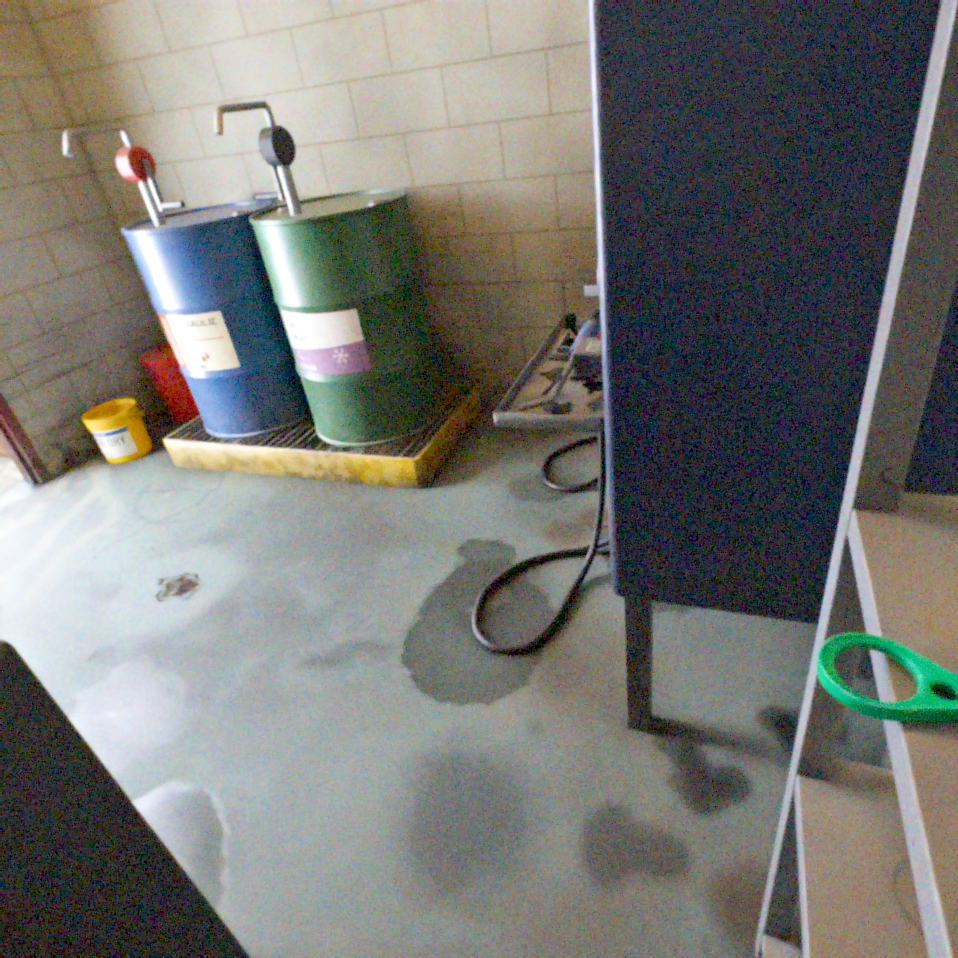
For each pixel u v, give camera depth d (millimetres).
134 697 1702
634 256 859
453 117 2340
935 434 853
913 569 477
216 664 1769
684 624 1681
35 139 2752
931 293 441
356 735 1511
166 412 3429
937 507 534
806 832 695
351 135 2504
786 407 901
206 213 2614
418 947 1117
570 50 2104
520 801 1322
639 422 991
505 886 1185
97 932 693
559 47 2109
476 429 2801
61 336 2917
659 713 1460
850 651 629
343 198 2469
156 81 2657
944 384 816
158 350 3207
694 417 956
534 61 2156
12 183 2677
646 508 1075
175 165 2845
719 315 863
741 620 1668
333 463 2503
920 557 486
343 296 2177
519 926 1126
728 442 959
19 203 2709
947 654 409
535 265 2538
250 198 2807
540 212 2420
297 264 2130
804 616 1086
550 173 2332
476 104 2290
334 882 1229
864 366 836
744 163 758
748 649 1585
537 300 2615
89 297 3030
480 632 1721
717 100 734
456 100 2305
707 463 990
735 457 969
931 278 436
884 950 597
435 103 2335
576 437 2626
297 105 2511
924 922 308
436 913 1160
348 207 2224
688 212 807
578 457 2486
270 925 1178
